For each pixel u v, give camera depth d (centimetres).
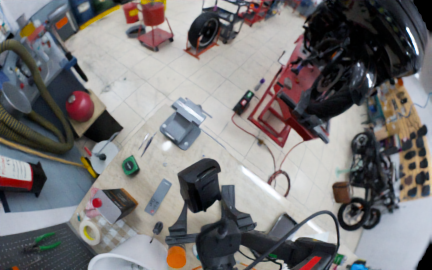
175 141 59.9
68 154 95.0
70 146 80.6
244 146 163.4
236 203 58.5
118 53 181.3
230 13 187.5
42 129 71.5
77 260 25.9
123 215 38.7
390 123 162.8
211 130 163.0
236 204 58.4
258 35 255.2
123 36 196.6
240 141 164.5
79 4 137.8
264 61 222.4
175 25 222.3
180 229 20.4
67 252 24.9
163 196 53.2
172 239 20.2
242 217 21.7
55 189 49.3
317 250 17.6
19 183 19.7
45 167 51.8
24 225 14.5
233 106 178.0
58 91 74.5
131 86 165.4
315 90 92.2
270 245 28.1
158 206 51.6
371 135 155.5
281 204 61.0
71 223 41.0
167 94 169.0
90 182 97.8
